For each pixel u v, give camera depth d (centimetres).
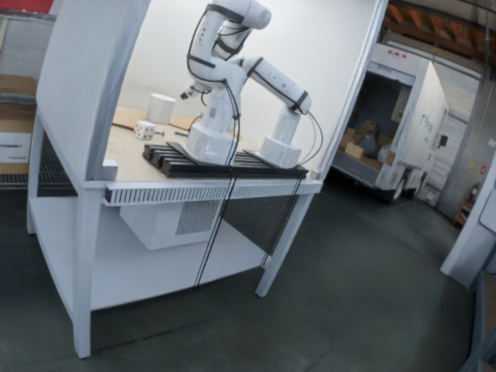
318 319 154.8
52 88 85.4
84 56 63.1
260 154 116.8
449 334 164.5
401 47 715.6
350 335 147.1
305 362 120.7
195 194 81.8
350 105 126.3
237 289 160.4
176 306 132.2
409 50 699.9
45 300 100.7
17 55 323.6
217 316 135.2
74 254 70.6
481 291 183.6
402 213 474.3
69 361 80.7
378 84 617.2
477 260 250.7
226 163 89.8
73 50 71.1
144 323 114.8
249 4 73.4
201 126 88.8
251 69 95.8
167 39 144.3
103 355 90.6
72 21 77.2
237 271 135.4
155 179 74.8
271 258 152.4
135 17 51.7
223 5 71.0
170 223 128.4
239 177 98.2
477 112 584.7
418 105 366.2
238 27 85.0
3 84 110.5
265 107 161.0
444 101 494.2
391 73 384.9
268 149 113.8
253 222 249.2
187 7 141.5
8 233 123.6
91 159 59.3
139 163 81.0
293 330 140.9
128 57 54.5
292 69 149.0
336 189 459.7
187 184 79.9
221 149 86.7
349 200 424.8
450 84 627.7
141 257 120.1
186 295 142.0
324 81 137.4
